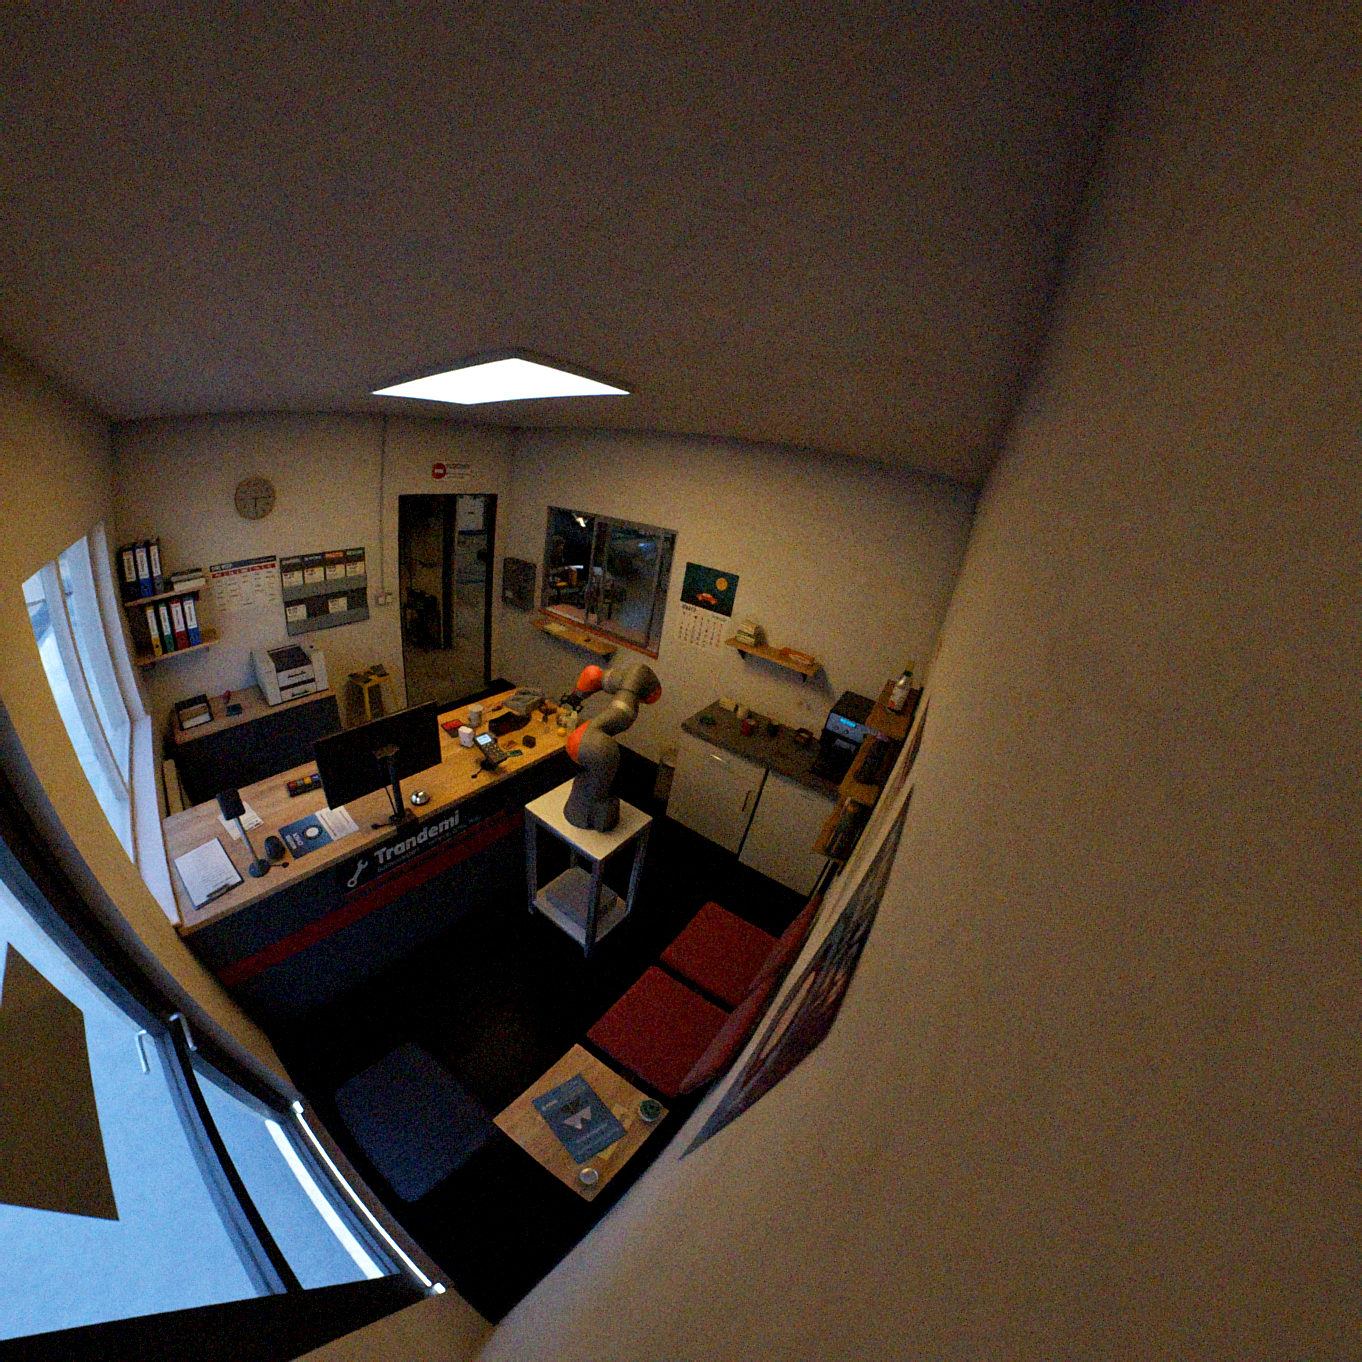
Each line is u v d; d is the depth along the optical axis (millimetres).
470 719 2472
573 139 264
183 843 1217
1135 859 71
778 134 230
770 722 2966
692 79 175
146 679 1996
